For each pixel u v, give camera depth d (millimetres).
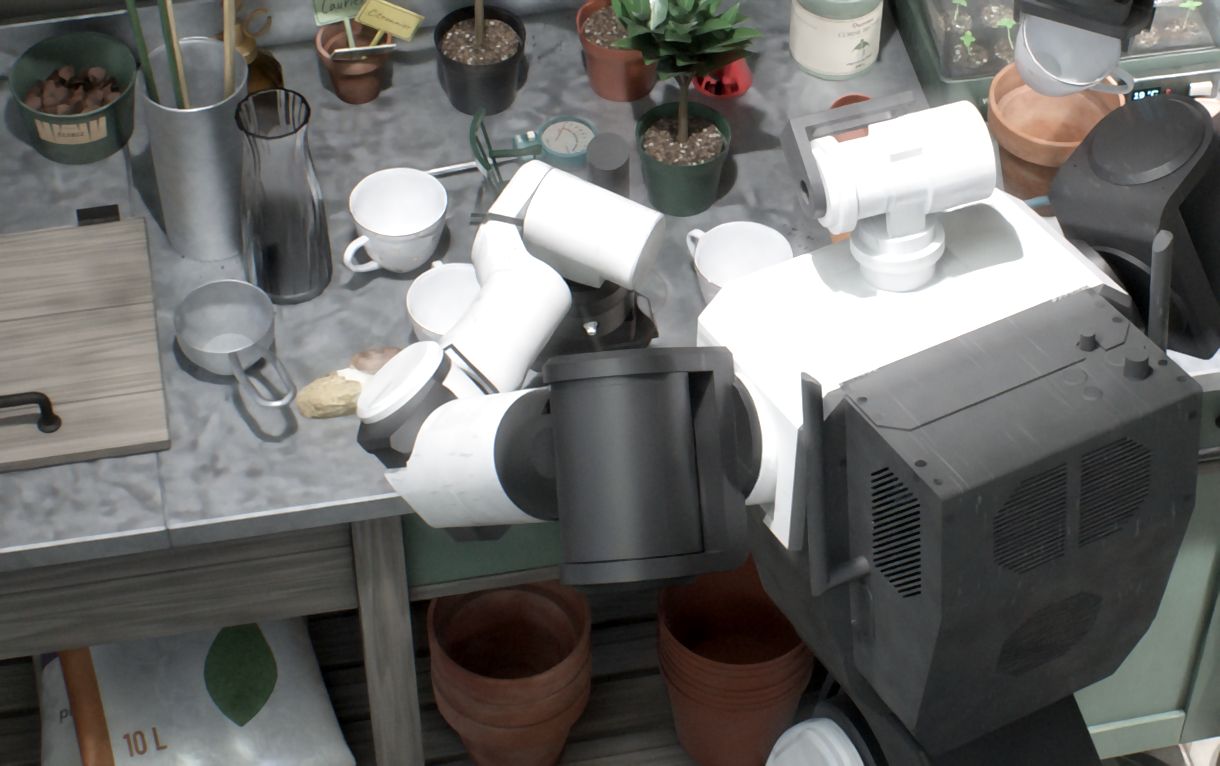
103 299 2506
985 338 1810
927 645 1782
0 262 2529
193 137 2457
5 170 2640
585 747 3043
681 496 1762
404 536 2482
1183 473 1803
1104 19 2313
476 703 2846
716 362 1803
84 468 2385
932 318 1828
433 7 2811
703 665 2871
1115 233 1898
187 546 2417
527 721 2866
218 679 2836
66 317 2487
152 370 2449
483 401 1897
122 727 2789
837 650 1896
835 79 2808
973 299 1843
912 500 2073
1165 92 2787
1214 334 1943
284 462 2407
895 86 2810
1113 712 3024
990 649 1821
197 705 2815
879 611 1835
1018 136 2598
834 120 1807
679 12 2523
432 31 2823
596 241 2183
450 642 2915
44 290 2508
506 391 2075
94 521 2344
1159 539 1836
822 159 1792
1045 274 1863
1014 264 1873
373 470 2408
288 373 2404
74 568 2400
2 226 2586
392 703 2629
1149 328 1861
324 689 2876
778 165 2716
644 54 2529
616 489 1745
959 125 1810
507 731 2873
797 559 1865
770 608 3024
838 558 1843
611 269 2188
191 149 2467
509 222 2160
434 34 2703
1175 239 1884
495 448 1836
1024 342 1805
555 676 2835
